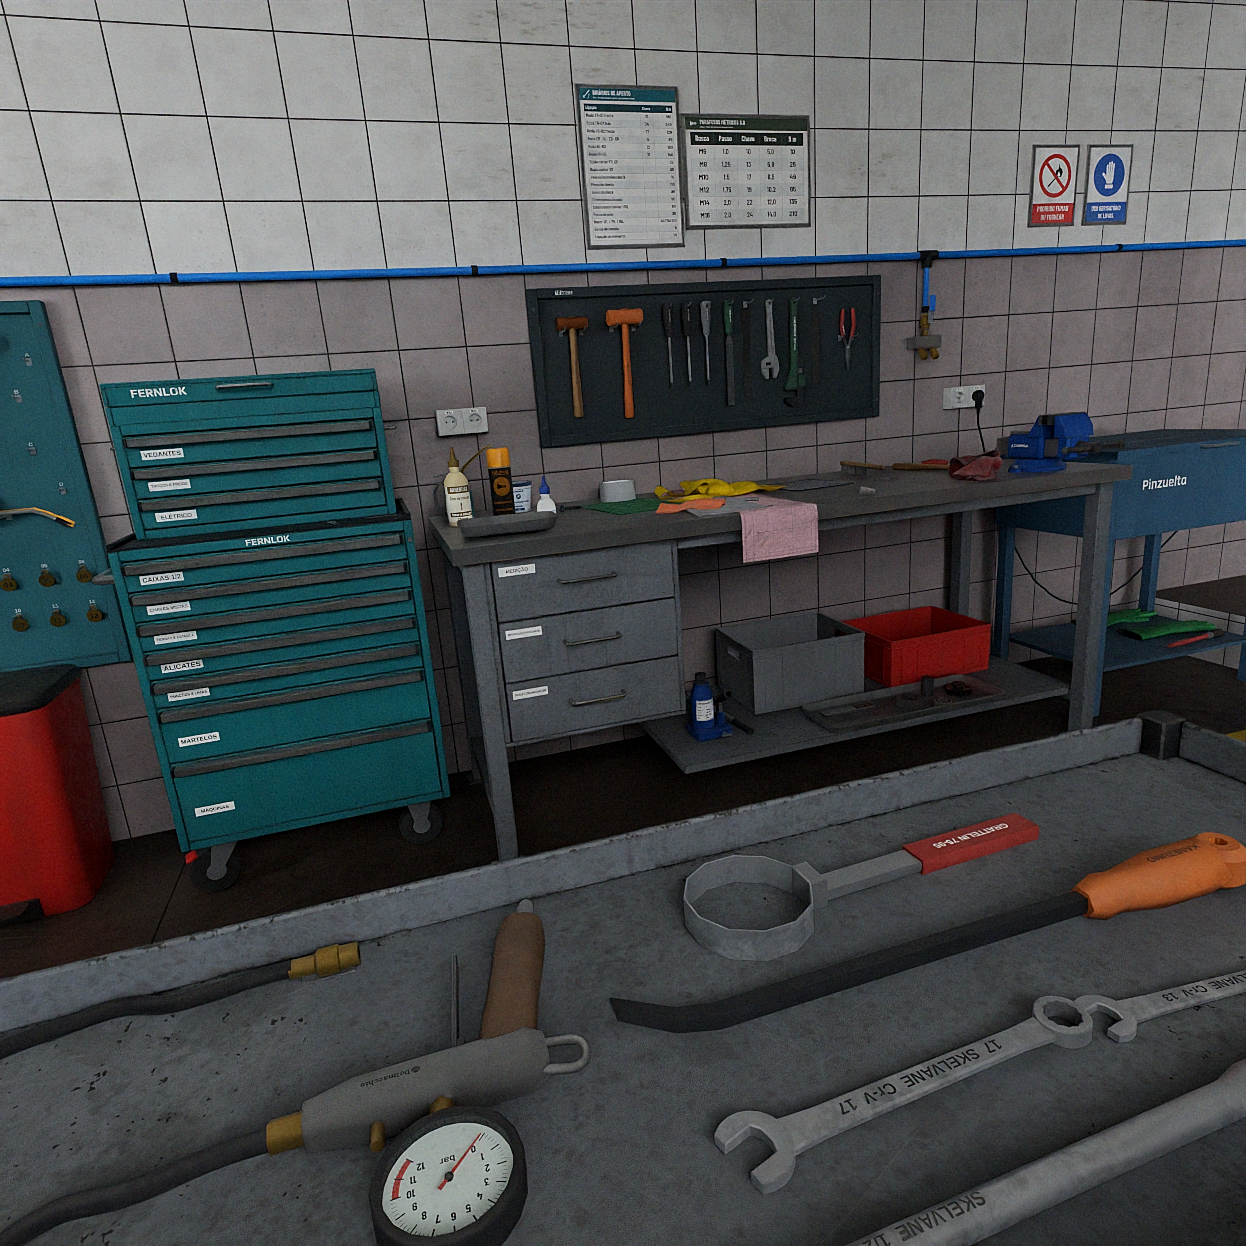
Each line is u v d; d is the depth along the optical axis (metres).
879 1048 0.441
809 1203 0.361
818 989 0.475
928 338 2.811
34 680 2.048
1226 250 3.160
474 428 2.437
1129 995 0.465
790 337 2.680
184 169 2.111
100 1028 0.505
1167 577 3.470
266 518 2.030
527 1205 0.370
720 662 2.786
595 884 0.611
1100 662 2.713
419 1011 0.495
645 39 2.367
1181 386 3.251
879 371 2.806
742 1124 0.393
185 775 1.952
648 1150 0.392
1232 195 3.108
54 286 2.088
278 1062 0.465
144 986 0.527
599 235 2.445
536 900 0.597
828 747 2.685
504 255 2.387
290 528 1.967
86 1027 0.505
